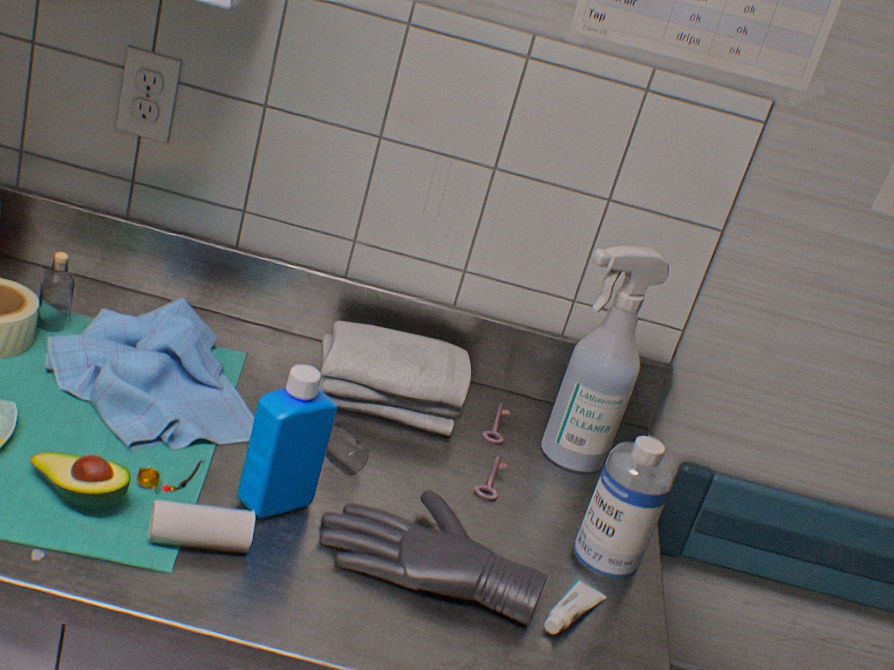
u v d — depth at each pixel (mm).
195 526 1325
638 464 1426
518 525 1528
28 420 1467
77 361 1559
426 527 1480
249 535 1340
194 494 1426
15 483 1366
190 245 1743
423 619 1342
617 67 1594
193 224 1747
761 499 1835
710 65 1588
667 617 1972
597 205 1678
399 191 1696
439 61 1613
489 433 1682
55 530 1317
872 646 1958
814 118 1606
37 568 1267
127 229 1742
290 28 1613
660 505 1439
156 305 1764
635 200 1669
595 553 1469
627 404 1787
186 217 1743
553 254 1714
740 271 1707
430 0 1587
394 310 1757
